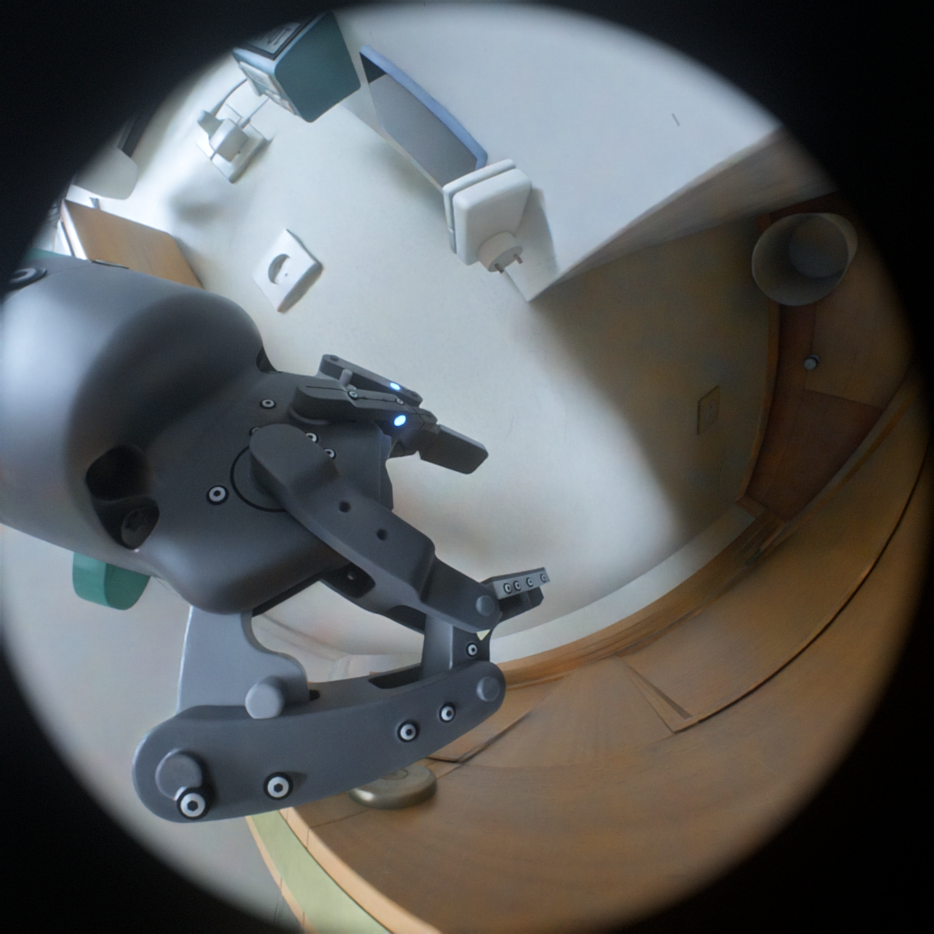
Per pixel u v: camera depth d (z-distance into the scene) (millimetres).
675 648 154
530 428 255
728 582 270
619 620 478
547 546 380
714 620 140
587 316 176
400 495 305
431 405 238
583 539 377
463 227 72
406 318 184
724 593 227
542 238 78
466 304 178
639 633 395
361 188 88
